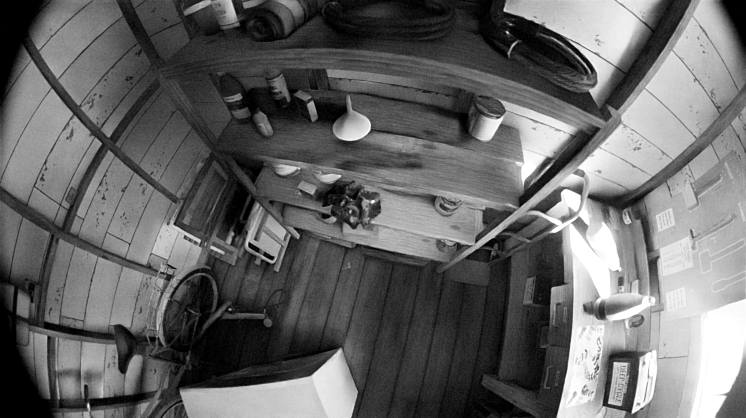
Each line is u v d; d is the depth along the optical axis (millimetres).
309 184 1031
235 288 1537
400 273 1643
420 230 993
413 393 1246
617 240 833
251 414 597
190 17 546
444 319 1490
